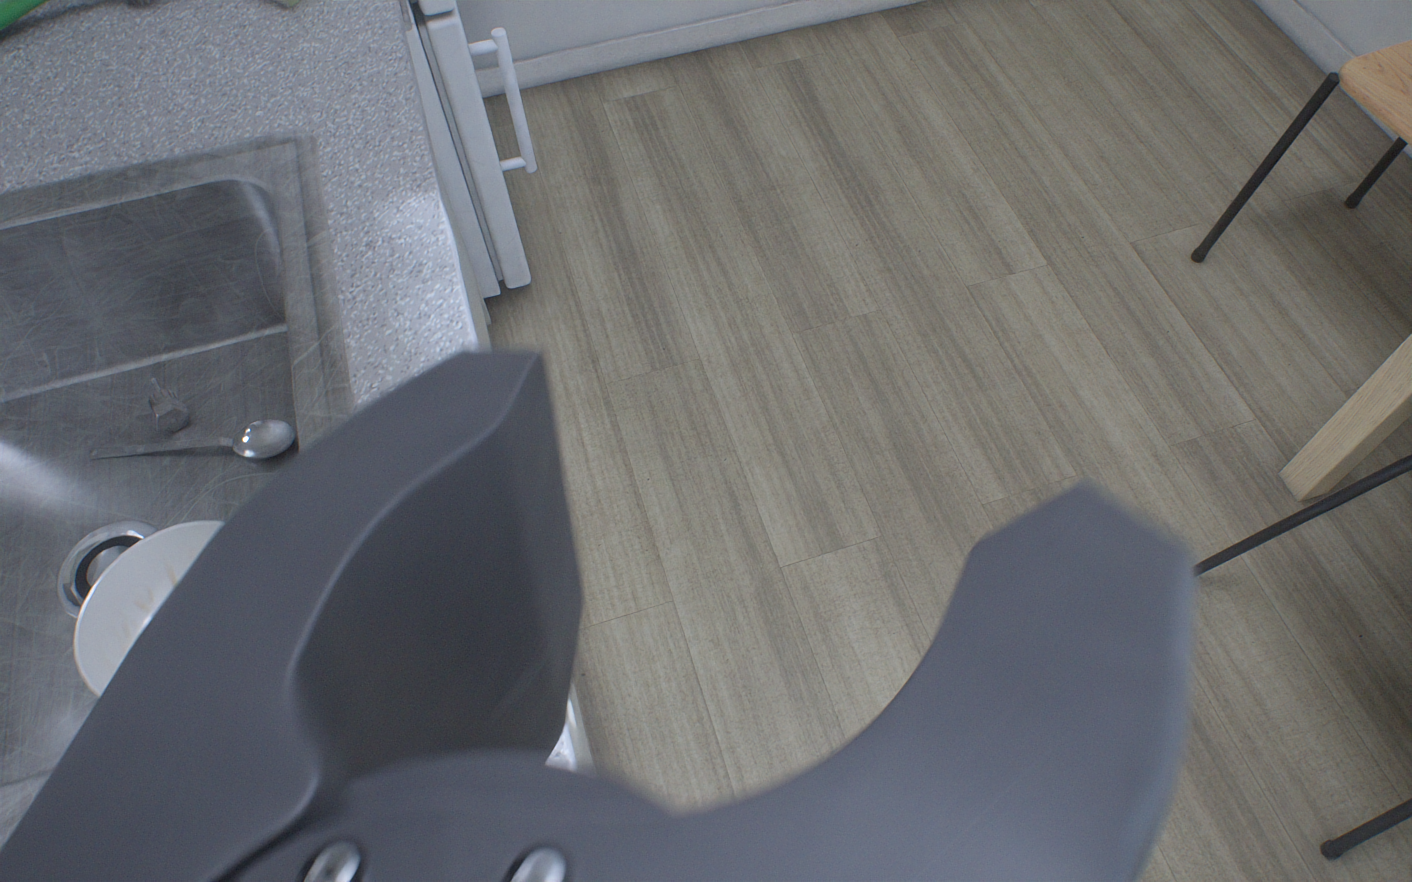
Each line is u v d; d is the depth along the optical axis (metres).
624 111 2.185
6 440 0.861
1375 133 2.110
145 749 0.083
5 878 0.075
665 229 1.992
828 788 0.080
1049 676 0.091
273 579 0.097
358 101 0.836
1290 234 1.958
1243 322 1.842
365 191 0.778
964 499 1.652
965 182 2.050
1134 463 1.683
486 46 1.466
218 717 0.085
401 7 1.037
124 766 0.082
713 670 1.502
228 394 0.884
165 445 0.847
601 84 2.236
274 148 0.803
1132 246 1.948
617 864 0.075
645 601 1.564
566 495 0.166
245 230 0.832
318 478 0.111
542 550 0.149
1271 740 1.430
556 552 0.159
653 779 1.418
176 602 0.095
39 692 0.740
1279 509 1.631
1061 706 0.088
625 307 1.885
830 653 1.514
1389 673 1.480
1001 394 1.764
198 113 0.831
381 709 0.111
